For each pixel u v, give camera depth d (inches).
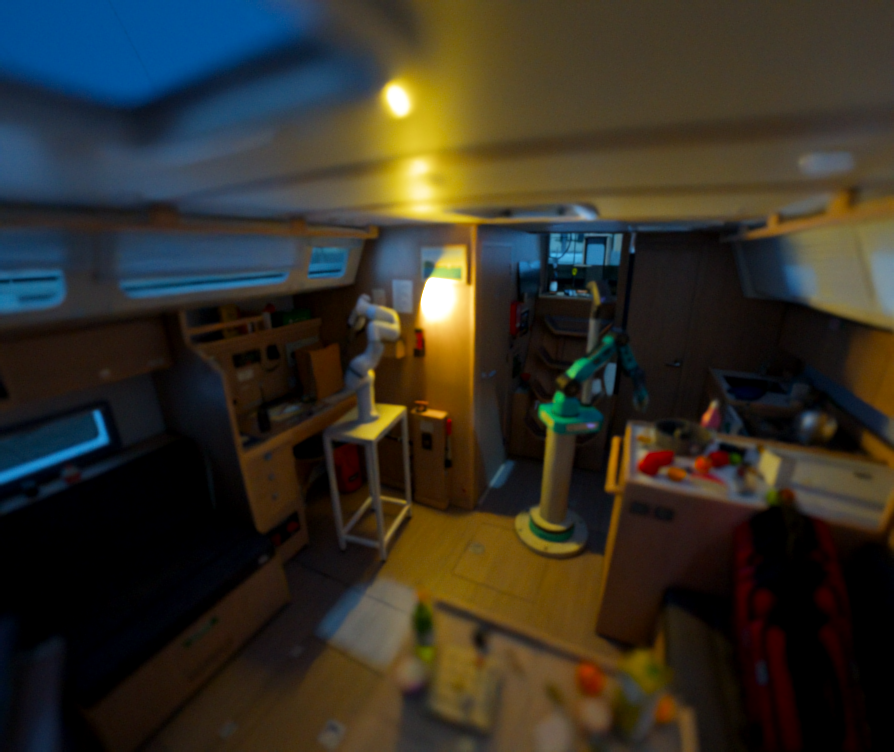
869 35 9.80
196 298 61.15
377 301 99.16
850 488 54.27
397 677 36.87
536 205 49.77
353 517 94.58
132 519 64.60
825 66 11.64
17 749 22.87
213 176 28.97
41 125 16.56
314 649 65.77
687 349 116.94
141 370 63.79
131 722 48.56
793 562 41.23
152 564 62.36
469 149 23.51
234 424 66.09
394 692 35.45
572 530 91.20
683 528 55.67
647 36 10.53
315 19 9.08
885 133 17.61
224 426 67.14
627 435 72.05
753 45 10.69
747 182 31.48
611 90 14.37
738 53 11.19
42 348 51.16
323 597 76.82
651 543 58.64
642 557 60.00
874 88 12.95
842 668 36.20
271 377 97.19
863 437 66.90
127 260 48.07
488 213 71.52
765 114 16.08
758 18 9.40
